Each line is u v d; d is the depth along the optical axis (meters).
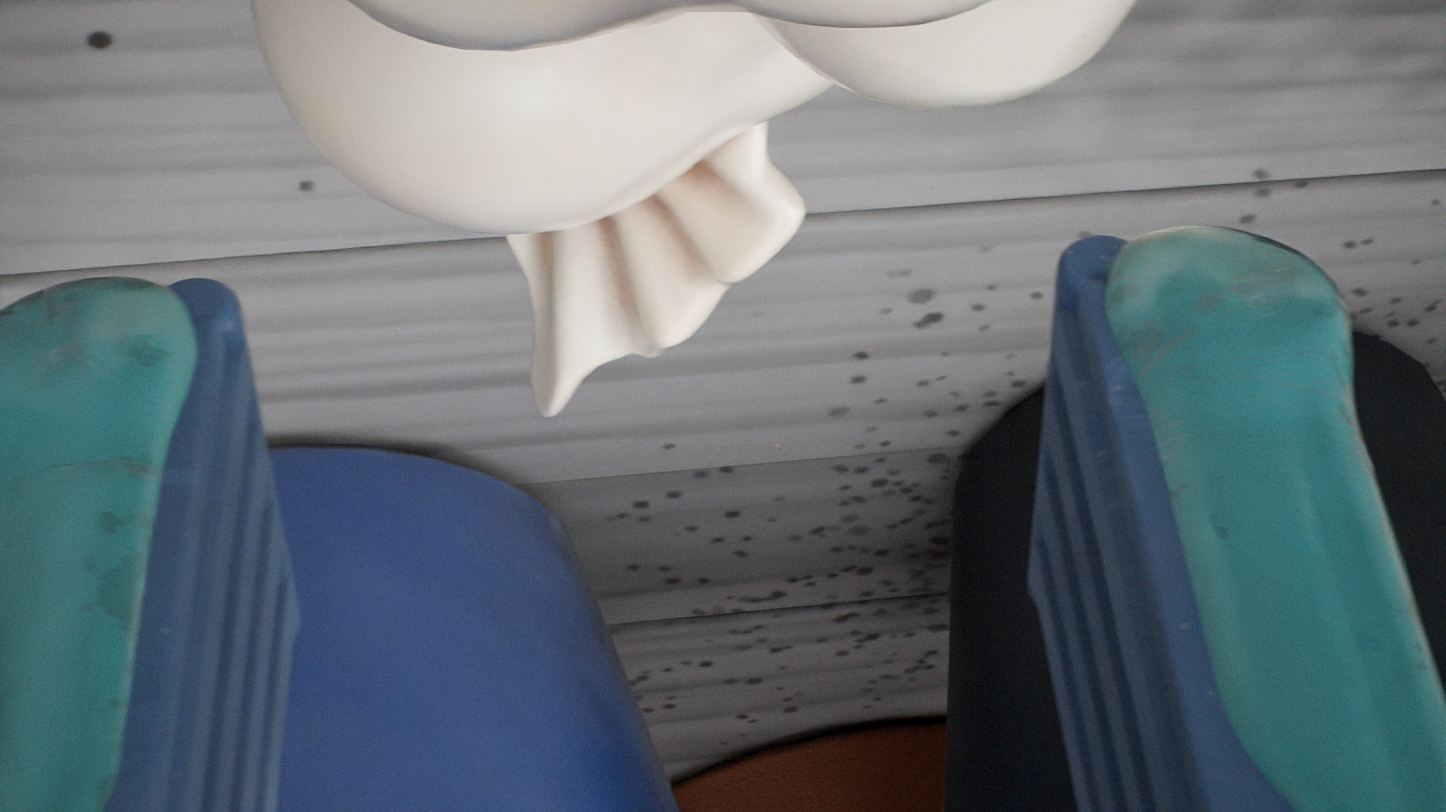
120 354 0.128
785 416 0.383
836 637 0.449
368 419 0.367
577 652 0.366
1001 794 0.354
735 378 0.372
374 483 0.363
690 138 0.228
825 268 0.351
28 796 0.111
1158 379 0.127
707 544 0.413
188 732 0.117
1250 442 0.124
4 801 0.111
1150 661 0.119
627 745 0.362
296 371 0.354
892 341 0.369
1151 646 0.119
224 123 0.305
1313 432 0.125
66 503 0.122
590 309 0.262
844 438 0.391
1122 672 0.125
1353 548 0.120
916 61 0.185
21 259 0.322
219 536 0.125
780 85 0.231
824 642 0.450
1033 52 0.186
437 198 0.227
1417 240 0.366
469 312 0.348
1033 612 0.363
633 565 0.416
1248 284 0.130
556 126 0.220
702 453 0.388
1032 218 0.348
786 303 0.357
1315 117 0.336
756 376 0.372
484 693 0.347
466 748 0.339
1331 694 0.114
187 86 0.299
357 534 0.356
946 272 0.356
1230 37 0.319
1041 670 0.357
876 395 0.381
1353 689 0.114
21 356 0.129
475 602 0.357
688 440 0.385
